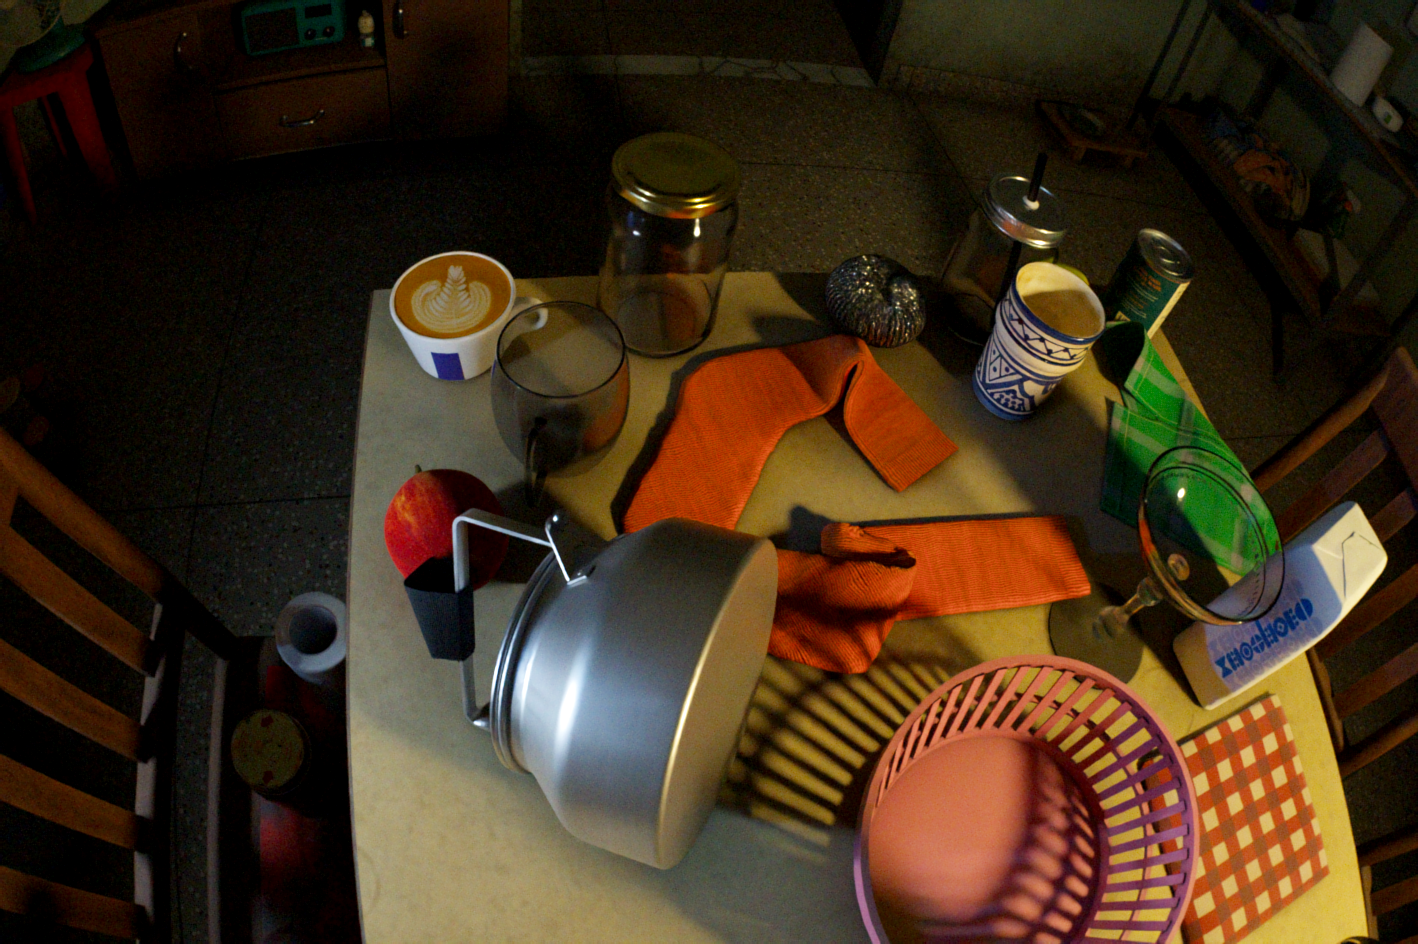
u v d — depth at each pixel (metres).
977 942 0.417
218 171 1.809
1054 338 0.550
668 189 0.507
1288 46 1.534
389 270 1.663
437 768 0.447
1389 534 0.660
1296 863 0.441
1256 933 0.419
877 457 0.596
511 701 0.361
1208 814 0.466
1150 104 2.417
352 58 1.622
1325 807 0.476
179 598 0.647
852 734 0.490
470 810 0.436
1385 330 1.748
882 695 0.506
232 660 0.755
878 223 1.936
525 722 0.358
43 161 1.816
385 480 0.545
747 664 0.420
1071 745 0.497
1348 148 1.797
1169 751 0.421
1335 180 1.895
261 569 1.269
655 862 0.344
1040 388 0.601
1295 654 0.423
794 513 0.571
